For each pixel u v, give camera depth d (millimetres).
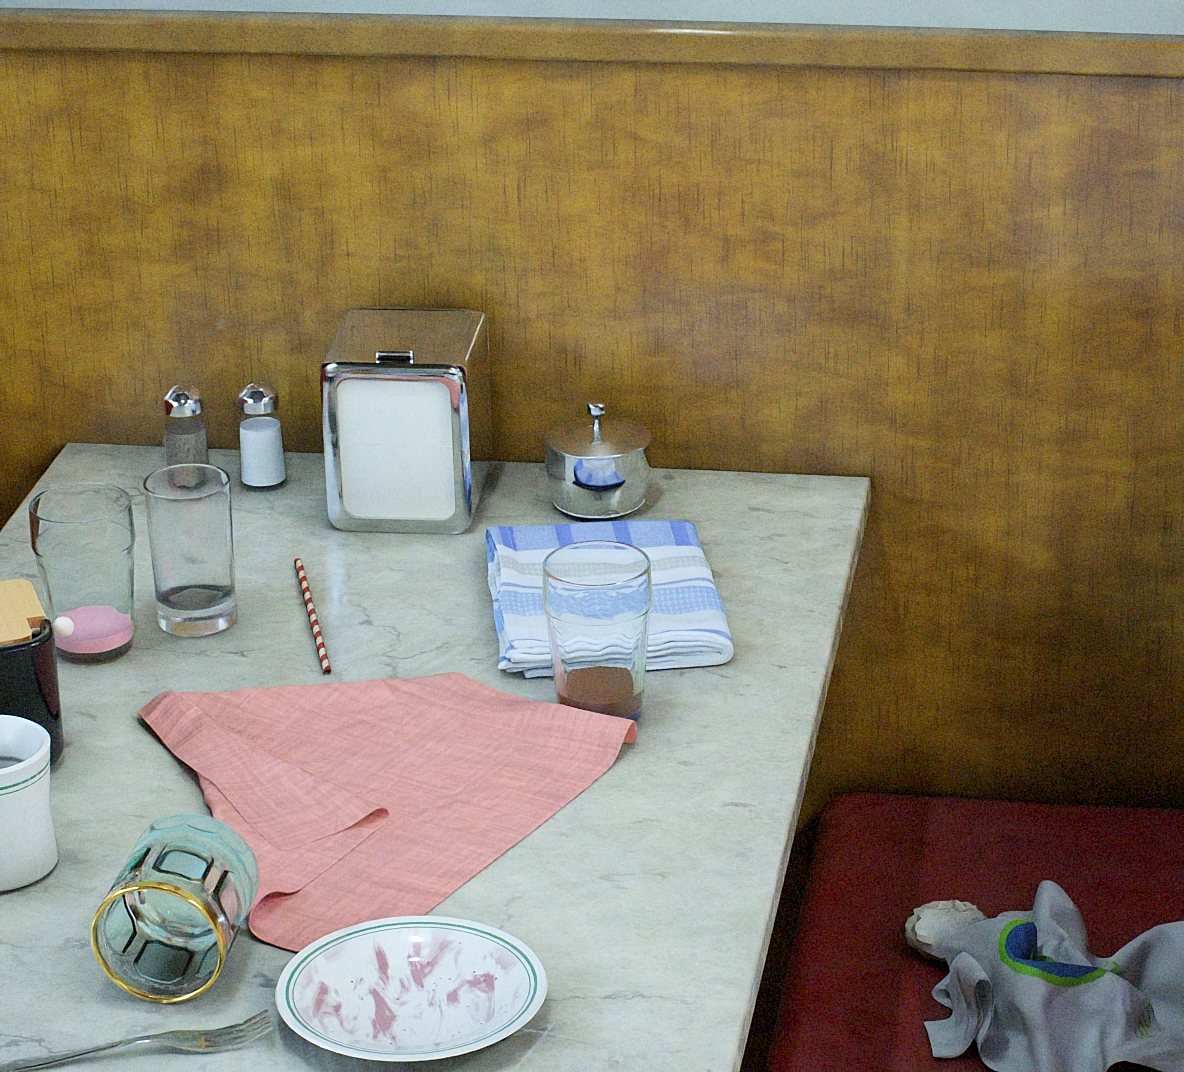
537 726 2434
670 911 2215
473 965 2144
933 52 2667
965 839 2859
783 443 2839
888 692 2919
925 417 2810
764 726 2443
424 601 2640
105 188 2840
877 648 2904
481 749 2418
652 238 2783
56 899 2242
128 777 2393
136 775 2395
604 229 2786
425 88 2760
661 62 2707
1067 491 2817
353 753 2415
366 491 2744
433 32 2724
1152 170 2693
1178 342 2749
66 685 2523
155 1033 2094
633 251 2790
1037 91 2682
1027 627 2874
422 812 2336
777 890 2256
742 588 2649
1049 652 2880
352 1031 2084
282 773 2376
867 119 2713
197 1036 2083
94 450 2921
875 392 2808
